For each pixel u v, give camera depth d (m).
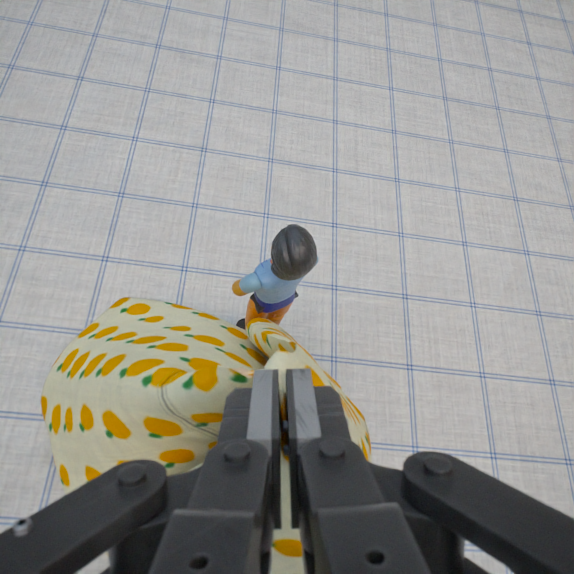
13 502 0.301
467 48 0.580
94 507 0.079
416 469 0.087
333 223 0.435
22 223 0.384
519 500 0.079
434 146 0.499
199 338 0.279
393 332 0.397
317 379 0.154
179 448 0.228
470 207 0.470
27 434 0.319
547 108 0.556
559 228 0.478
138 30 0.500
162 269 0.387
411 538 0.065
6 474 0.307
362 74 0.528
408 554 0.062
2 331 0.345
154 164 0.430
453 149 0.501
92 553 0.074
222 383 0.162
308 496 0.082
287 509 0.146
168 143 0.443
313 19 0.555
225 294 0.387
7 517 0.297
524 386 0.396
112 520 0.076
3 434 0.317
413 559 0.061
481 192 0.482
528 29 0.619
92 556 0.074
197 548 0.064
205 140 0.452
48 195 0.399
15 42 0.465
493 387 0.391
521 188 0.493
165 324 0.313
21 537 0.073
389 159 0.480
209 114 0.466
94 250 0.384
